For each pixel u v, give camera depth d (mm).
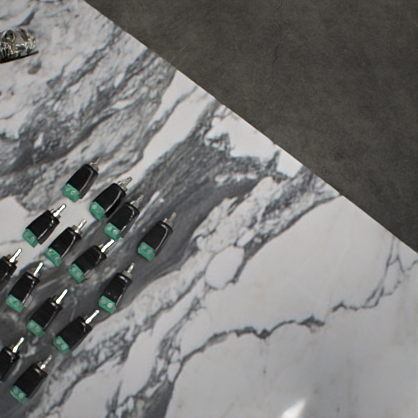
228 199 536
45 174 542
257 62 1410
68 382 496
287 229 530
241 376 498
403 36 1431
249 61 1411
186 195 537
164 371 499
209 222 531
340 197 537
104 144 549
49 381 496
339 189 1332
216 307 512
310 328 508
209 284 517
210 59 1412
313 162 1348
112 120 555
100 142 550
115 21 1438
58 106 559
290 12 1445
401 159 1351
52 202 535
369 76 1403
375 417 489
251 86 1395
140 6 1449
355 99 1387
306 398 493
